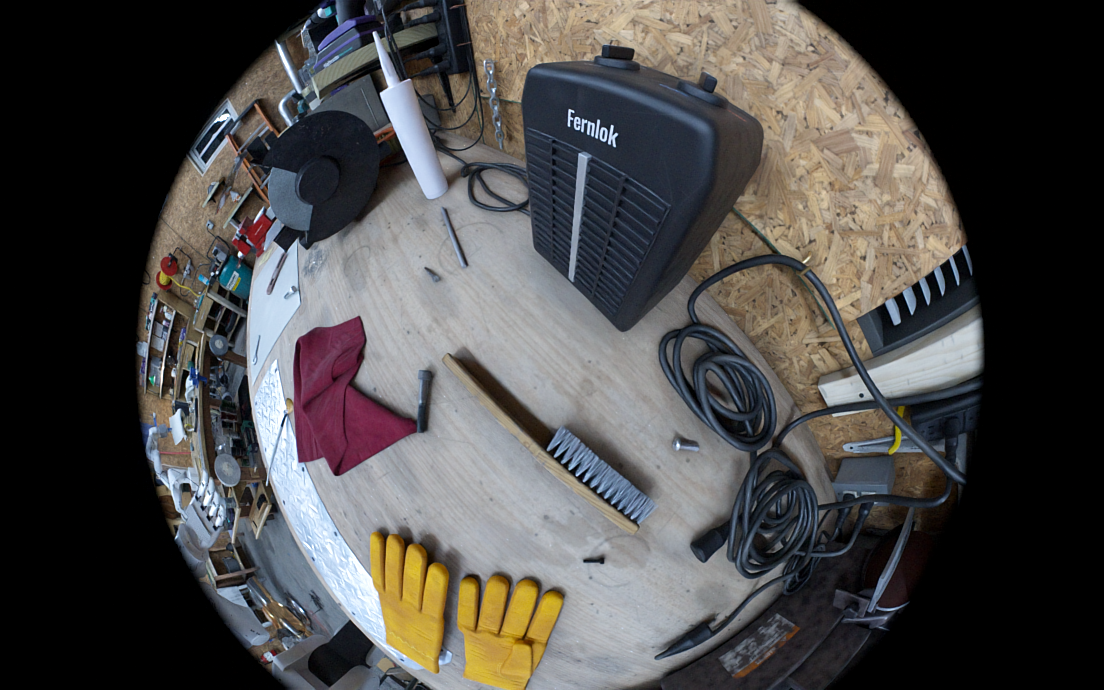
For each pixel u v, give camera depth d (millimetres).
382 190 364
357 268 304
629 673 140
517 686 122
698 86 63
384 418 231
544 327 276
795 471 193
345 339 264
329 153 176
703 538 200
